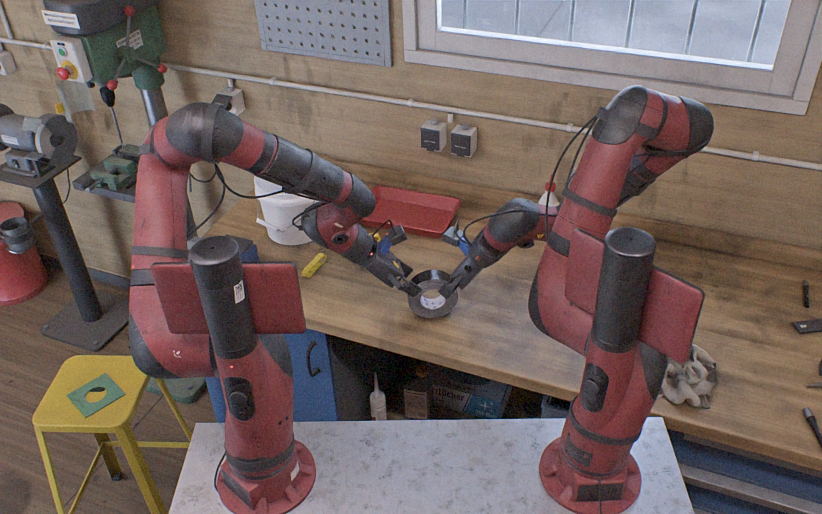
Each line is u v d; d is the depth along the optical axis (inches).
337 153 101.82
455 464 63.97
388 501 61.32
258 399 55.76
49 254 144.58
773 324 76.27
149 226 58.44
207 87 104.37
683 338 49.44
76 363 88.57
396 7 86.07
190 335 56.41
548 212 68.83
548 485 61.49
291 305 52.77
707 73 76.53
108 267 139.12
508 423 67.27
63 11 84.81
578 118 84.92
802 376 70.55
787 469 67.89
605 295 49.95
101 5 85.75
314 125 100.65
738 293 80.25
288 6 90.93
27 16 110.45
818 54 70.95
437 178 96.63
